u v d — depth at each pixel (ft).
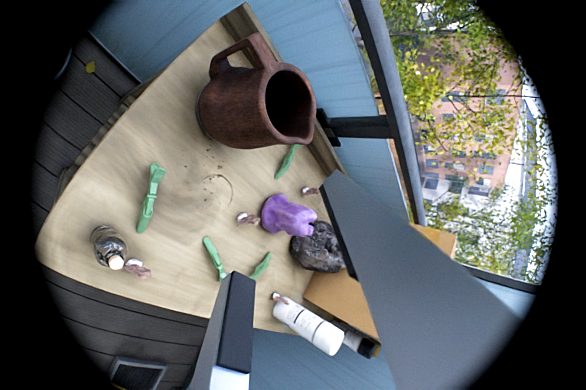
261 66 0.888
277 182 1.832
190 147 1.274
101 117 2.951
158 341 4.109
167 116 1.151
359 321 1.991
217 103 1.045
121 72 3.014
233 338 0.205
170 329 4.275
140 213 1.134
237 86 0.975
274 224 1.711
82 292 3.050
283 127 1.228
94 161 0.943
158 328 4.083
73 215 0.909
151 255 1.208
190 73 1.192
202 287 1.484
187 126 1.239
